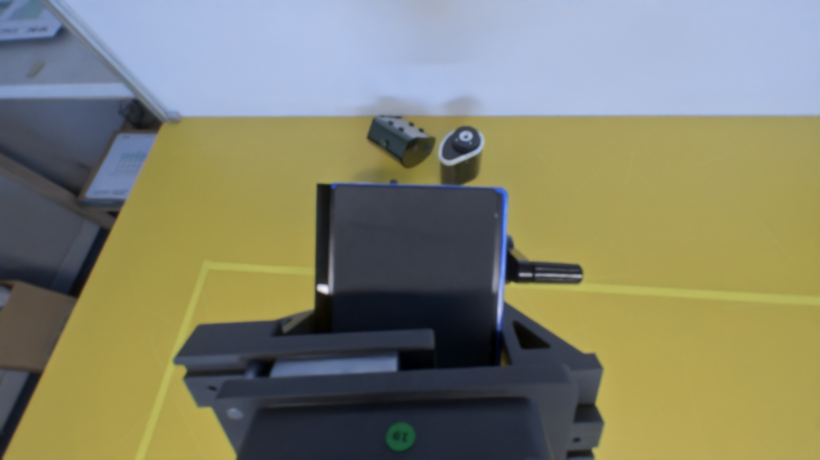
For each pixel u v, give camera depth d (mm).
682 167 612
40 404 558
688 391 476
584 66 585
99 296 625
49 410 552
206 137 755
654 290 533
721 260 542
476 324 156
